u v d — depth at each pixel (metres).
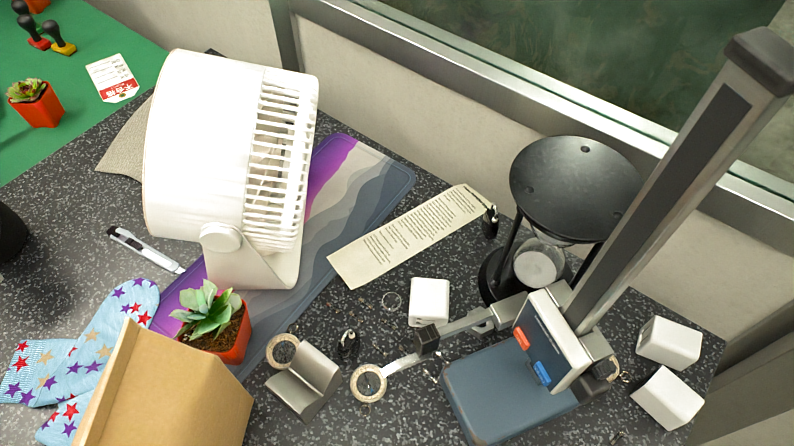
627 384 0.562
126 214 0.702
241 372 0.573
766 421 0.740
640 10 1.633
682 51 1.636
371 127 0.965
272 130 0.557
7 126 0.915
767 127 1.925
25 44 1.049
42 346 0.593
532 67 2.040
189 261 0.658
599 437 0.531
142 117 0.807
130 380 0.378
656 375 0.522
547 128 0.681
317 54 0.917
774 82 0.198
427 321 0.585
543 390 0.524
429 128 0.857
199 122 0.457
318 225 0.685
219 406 0.448
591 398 0.415
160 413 0.385
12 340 0.601
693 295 0.733
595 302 0.372
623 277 0.332
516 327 0.474
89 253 0.667
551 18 1.846
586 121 0.638
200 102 0.461
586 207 0.446
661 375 0.522
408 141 0.920
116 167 0.747
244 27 1.011
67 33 1.068
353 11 0.777
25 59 1.021
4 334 0.605
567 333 0.414
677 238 0.682
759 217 0.574
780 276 0.621
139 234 0.683
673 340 0.542
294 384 0.529
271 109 0.537
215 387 0.437
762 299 0.661
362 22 0.769
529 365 0.529
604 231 0.432
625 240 0.317
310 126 0.529
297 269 0.640
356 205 0.703
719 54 1.573
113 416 0.363
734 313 0.707
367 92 0.899
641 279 0.779
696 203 0.267
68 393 0.550
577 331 0.412
